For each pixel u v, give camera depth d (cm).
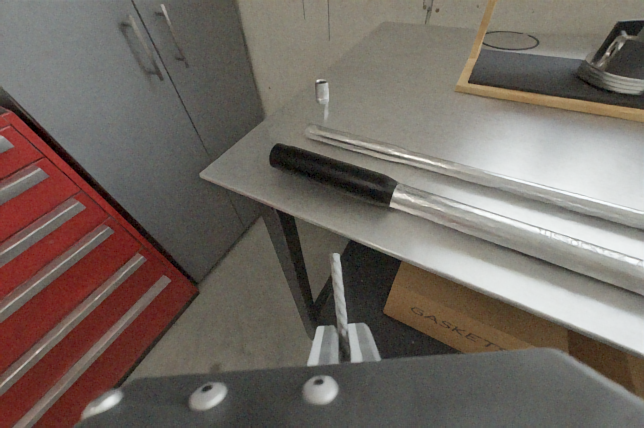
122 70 66.5
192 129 89.8
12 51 50.0
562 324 20.3
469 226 24.0
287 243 47.2
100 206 70.6
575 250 21.1
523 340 59.9
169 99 79.4
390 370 5.0
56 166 59.8
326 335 10.2
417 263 24.1
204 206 106.6
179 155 88.8
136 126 73.9
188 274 114.2
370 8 72.0
